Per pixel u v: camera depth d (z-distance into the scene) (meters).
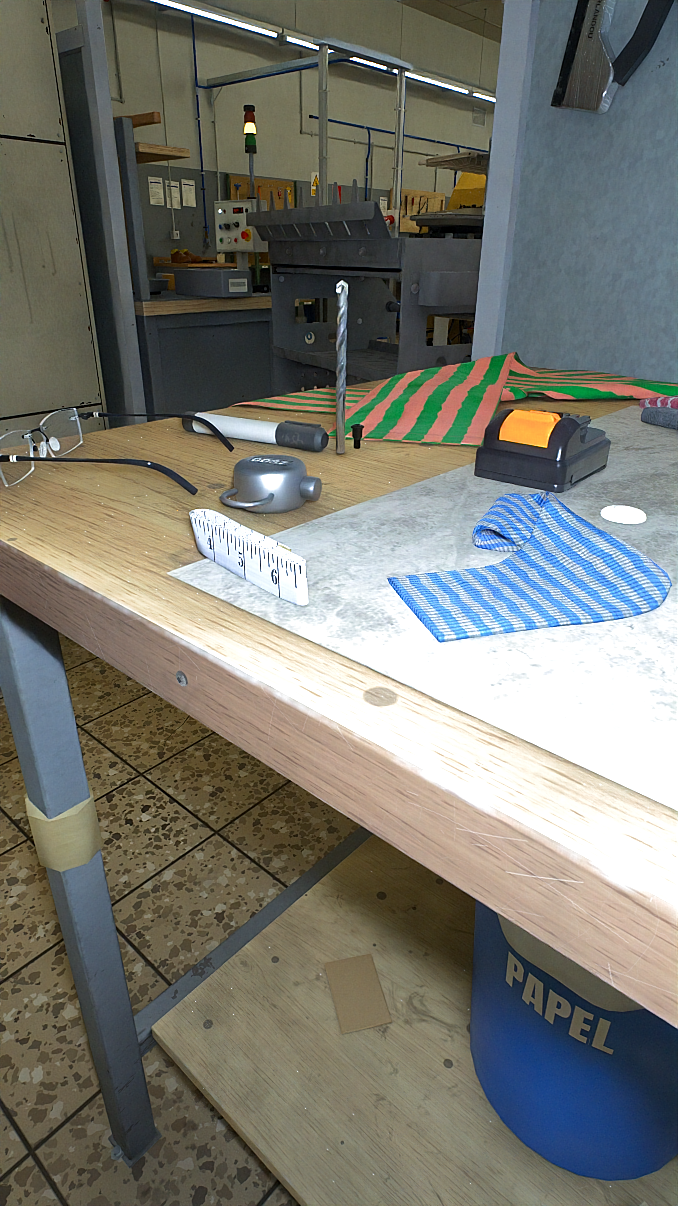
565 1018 0.565
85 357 1.856
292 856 1.295
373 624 0.286
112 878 1.246
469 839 0.204
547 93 0.886
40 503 0.424
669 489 0.456
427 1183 0.664
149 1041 0.814
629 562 0.321
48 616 0.359
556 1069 0.601
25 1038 0.992
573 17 0.839
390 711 0.235
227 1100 0.727
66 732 0.586
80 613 0.332
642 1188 0.662
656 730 0.224
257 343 2.300
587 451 0.463
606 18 0.800
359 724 0.228
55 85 1.603
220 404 2.265
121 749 1.569
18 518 0.400
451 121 9.566
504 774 0.207
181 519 0.401
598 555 0.330
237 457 0.524
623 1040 0.544
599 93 0.820
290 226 1.790
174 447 0.549
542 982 0.567
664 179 0.833
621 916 0.176
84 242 1.858
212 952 0.903
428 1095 0.734
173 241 7.059
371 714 0.233
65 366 1.824
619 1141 0.618
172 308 1.949
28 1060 0.965
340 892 0.966
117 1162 0.858
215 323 2.109
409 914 0.935
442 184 9.831
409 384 0.713
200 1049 0.774
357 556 0.350
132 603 0.305
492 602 0.299
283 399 0.712
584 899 0.182
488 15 8.676
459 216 3.911
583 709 0.234
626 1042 0.543
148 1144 0.872
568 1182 0.666
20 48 1.530
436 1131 0.704
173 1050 0.773
